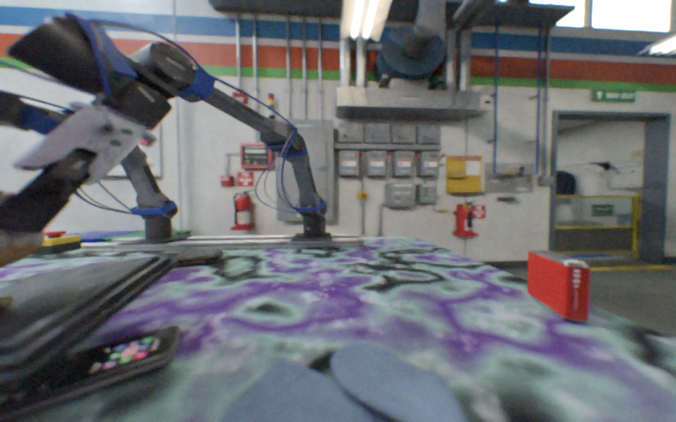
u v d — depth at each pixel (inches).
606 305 51.87
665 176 83.37
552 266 9.96
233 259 19.28
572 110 79.62
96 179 7.81
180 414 5.37
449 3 68.13
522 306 10.67
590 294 57.84
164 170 70.43
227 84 12.27
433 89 69.36
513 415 5.31
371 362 6.75
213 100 12.90
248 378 6.44
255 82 70.40
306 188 23.58
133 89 8.70
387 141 73.48
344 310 10.36
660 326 43.29
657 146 84.82
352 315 9.91
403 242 26.55
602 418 5.23
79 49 7.16
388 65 63.30
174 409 5.49
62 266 17.43
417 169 75.61
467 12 62.34
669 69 82.39
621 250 91.33
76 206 68.87
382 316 9.81
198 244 22.83
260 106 71.94
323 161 67.76
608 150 122.92
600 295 57.22
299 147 19.92
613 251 90.48
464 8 61.32
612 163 121.27
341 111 68.87
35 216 7.00
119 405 5.61
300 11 70.81
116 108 8.40
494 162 75.22
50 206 7.21
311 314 10.01
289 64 71.31
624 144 116.37
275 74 71.88
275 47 71.59
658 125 84.52
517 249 80.43
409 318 9.64
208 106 70.74
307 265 17.44
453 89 69.41
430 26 54.58
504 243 79.97
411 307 10.62
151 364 6.61
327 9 70.11
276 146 19.43
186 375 6.56
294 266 17.20
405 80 66.08
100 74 7.61
